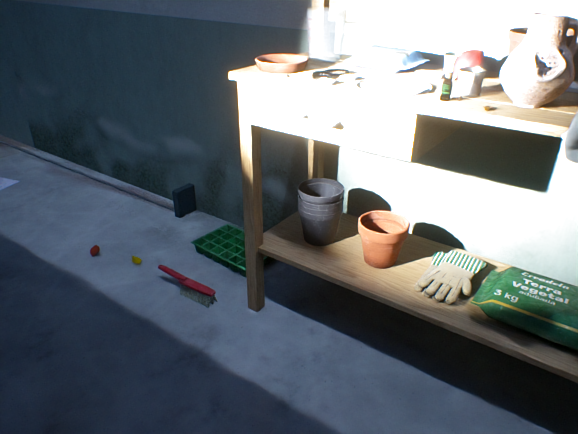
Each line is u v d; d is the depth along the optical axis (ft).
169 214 7.852
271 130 6.369
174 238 7.182
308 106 4.060
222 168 7.228
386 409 4.477
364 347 5.183
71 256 6.753
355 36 5.165
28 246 6.986
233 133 6.806
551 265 4.880
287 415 4.416
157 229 7.419
